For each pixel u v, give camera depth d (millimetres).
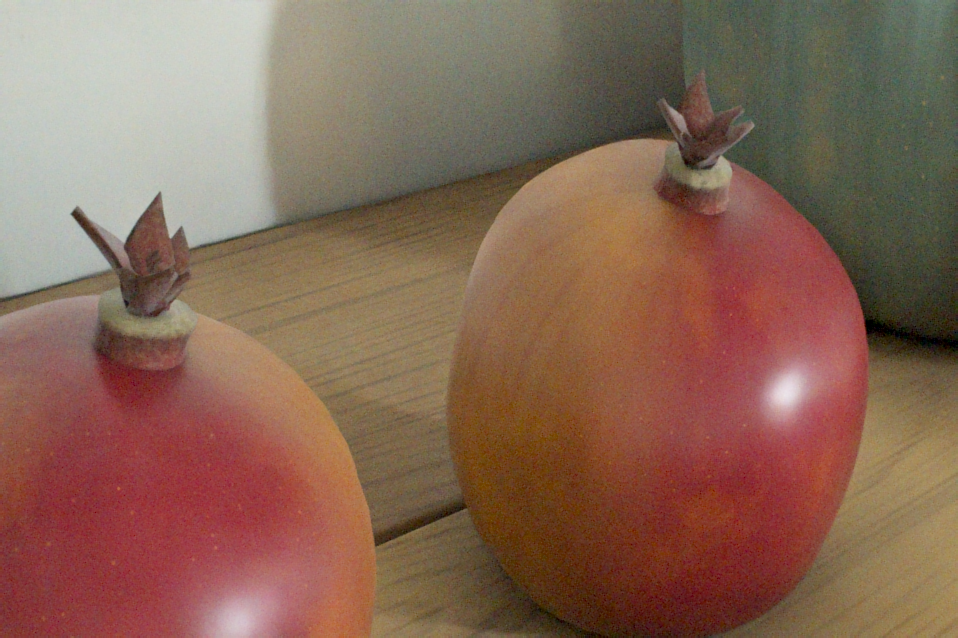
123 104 496
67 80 481
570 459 324
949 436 442
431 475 408
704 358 320
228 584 241
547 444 327
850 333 339
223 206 530
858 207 465
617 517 325
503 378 334
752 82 494
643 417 319
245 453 253
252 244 525
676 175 336
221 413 256
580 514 327
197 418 253
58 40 476
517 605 361
